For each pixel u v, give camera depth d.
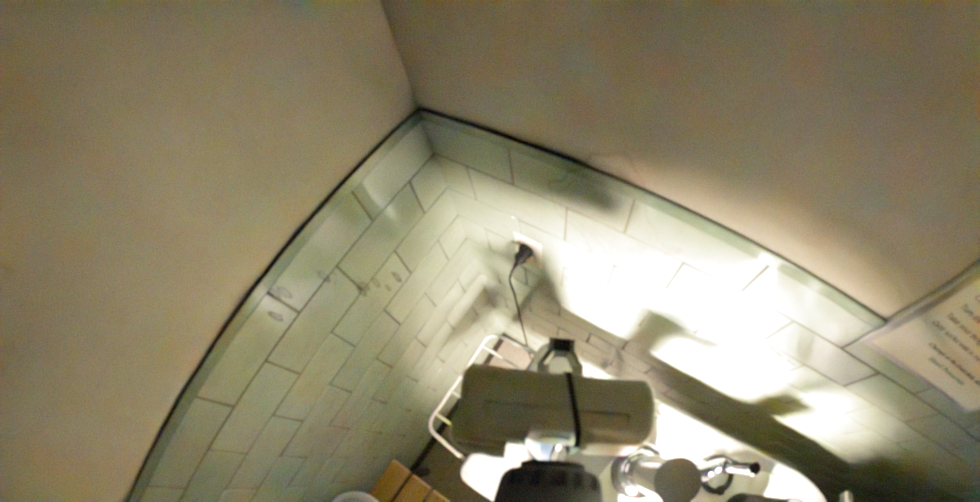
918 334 0.264
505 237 0.798
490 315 1.395
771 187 0.314
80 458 0.222
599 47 0.311
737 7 0.201
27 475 0.134
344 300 0.630
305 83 0.377
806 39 0.183
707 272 0.485
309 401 0.650
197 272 0.354
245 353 0.464
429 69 0.476
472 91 0.470
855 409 0.473
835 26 0.157
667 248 0.500
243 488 0.543
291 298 0.512
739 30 0.215
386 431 1.038
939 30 0.091
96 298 0.235
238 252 0.400
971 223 0.151
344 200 0.527
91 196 0.203
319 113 0.418
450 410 1.521
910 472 0.461
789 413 0.657
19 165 0.118
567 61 0.347
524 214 0.667
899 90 0.150
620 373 1.149
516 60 0.383
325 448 0.768
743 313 0.503
